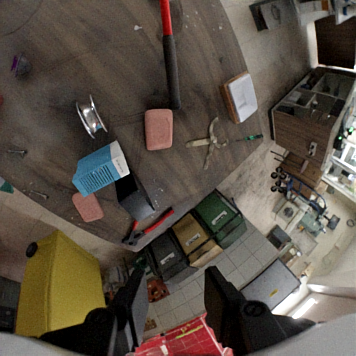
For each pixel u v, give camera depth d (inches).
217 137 16.48
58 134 9.38
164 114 11.56
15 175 8.72
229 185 81.58
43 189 10.75
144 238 20.40
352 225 132.36
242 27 35.83
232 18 32.79
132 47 8.35
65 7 4.44
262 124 68.09
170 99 11.07
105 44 7.43
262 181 99.51
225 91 12.23
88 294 43.58
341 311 46.53
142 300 2.53
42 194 10.73
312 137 47.24
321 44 43.76
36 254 41.09
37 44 5.07
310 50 53.16
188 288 62.55
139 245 20.83
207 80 12.27
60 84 7.58
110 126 11.14
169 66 8.99
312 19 21.92
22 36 4.12
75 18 5.29
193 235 64.18
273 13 28.90
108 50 7.80
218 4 7.83
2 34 3.15
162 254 66.17
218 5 7.90
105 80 9.01
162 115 11.52
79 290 40.32
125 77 9.53
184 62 10.54
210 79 12.32
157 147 12.87
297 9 19.05
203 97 13.13
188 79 11.58
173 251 64.27
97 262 65.36
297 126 51.98
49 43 5.50
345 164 107.81
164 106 12.17
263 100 59.73
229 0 27.98
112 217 16.03
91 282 50.49
